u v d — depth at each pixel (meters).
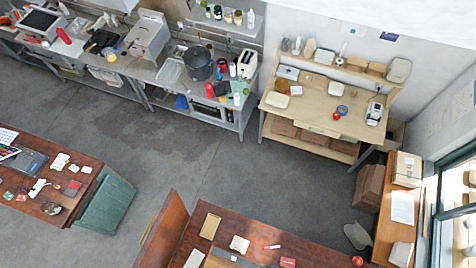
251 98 3.602
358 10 0.100
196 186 3.405
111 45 3.201
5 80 4.196
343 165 3.484
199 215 2.346
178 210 1.725
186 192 3.374
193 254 2.193
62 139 3.732
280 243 2.233
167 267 2.165
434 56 2.308
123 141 3.699
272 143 3.641
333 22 2.376
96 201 2.587
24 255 3.095
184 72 3.056
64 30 3.383
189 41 3.259
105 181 2.624
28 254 3.098
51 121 3.861
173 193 1.445
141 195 3.368
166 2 2.875
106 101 3.991
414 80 2.589
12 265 3.053
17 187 2.489
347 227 3.083
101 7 3.239
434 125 2.506
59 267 3.031
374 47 2.440
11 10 3.837
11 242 3.160
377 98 2.852
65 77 3.938
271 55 2.997
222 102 2.867
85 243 3.134
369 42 2.416
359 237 2.913
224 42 3.080
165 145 3.660
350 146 3.114
